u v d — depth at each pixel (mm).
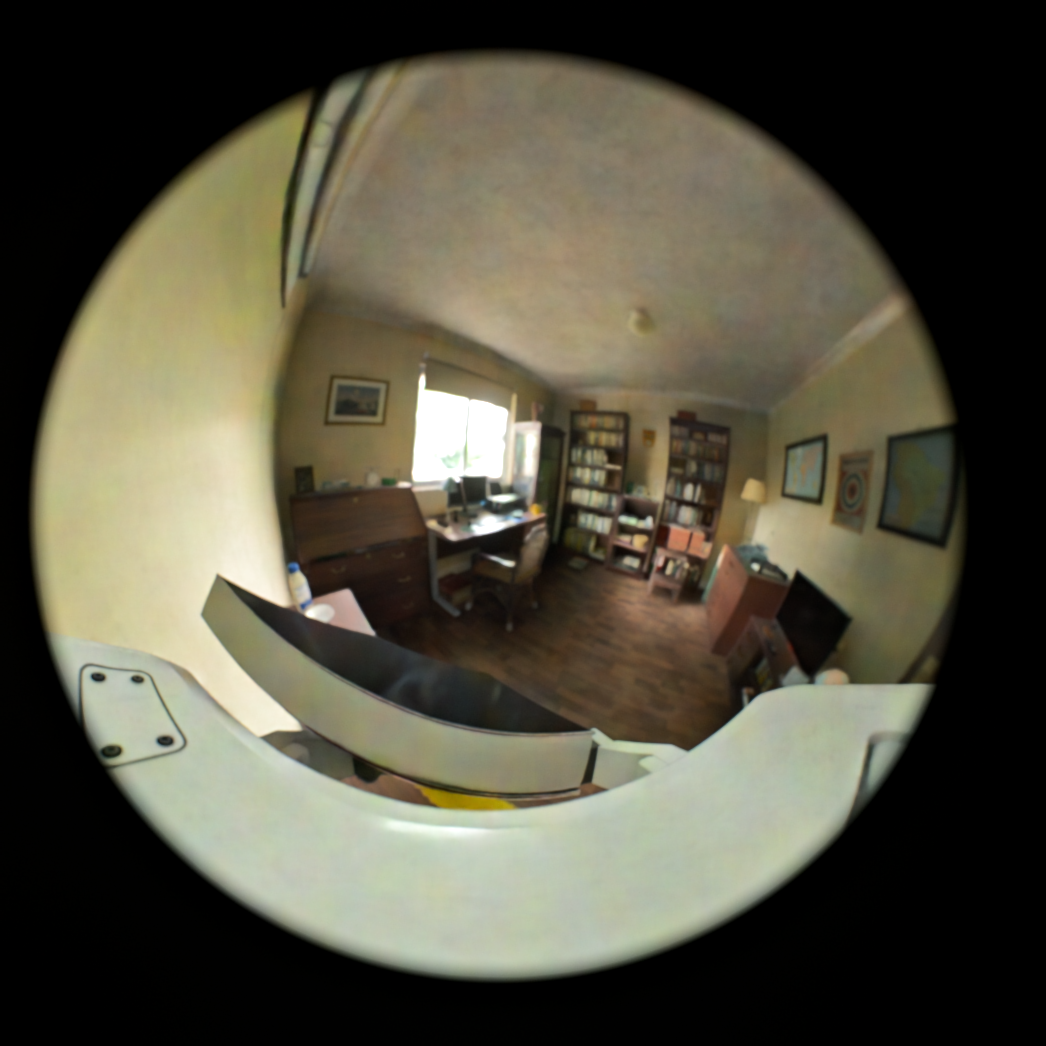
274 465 874
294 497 1013
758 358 644
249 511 399
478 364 2117
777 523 1076
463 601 2055
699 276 373
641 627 1647
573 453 3064
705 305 552
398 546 1433
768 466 1324
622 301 893
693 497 2032
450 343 1788
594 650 1446
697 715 629
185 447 83
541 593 2282
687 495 2082
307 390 1032
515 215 368
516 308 1248
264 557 501
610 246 456
